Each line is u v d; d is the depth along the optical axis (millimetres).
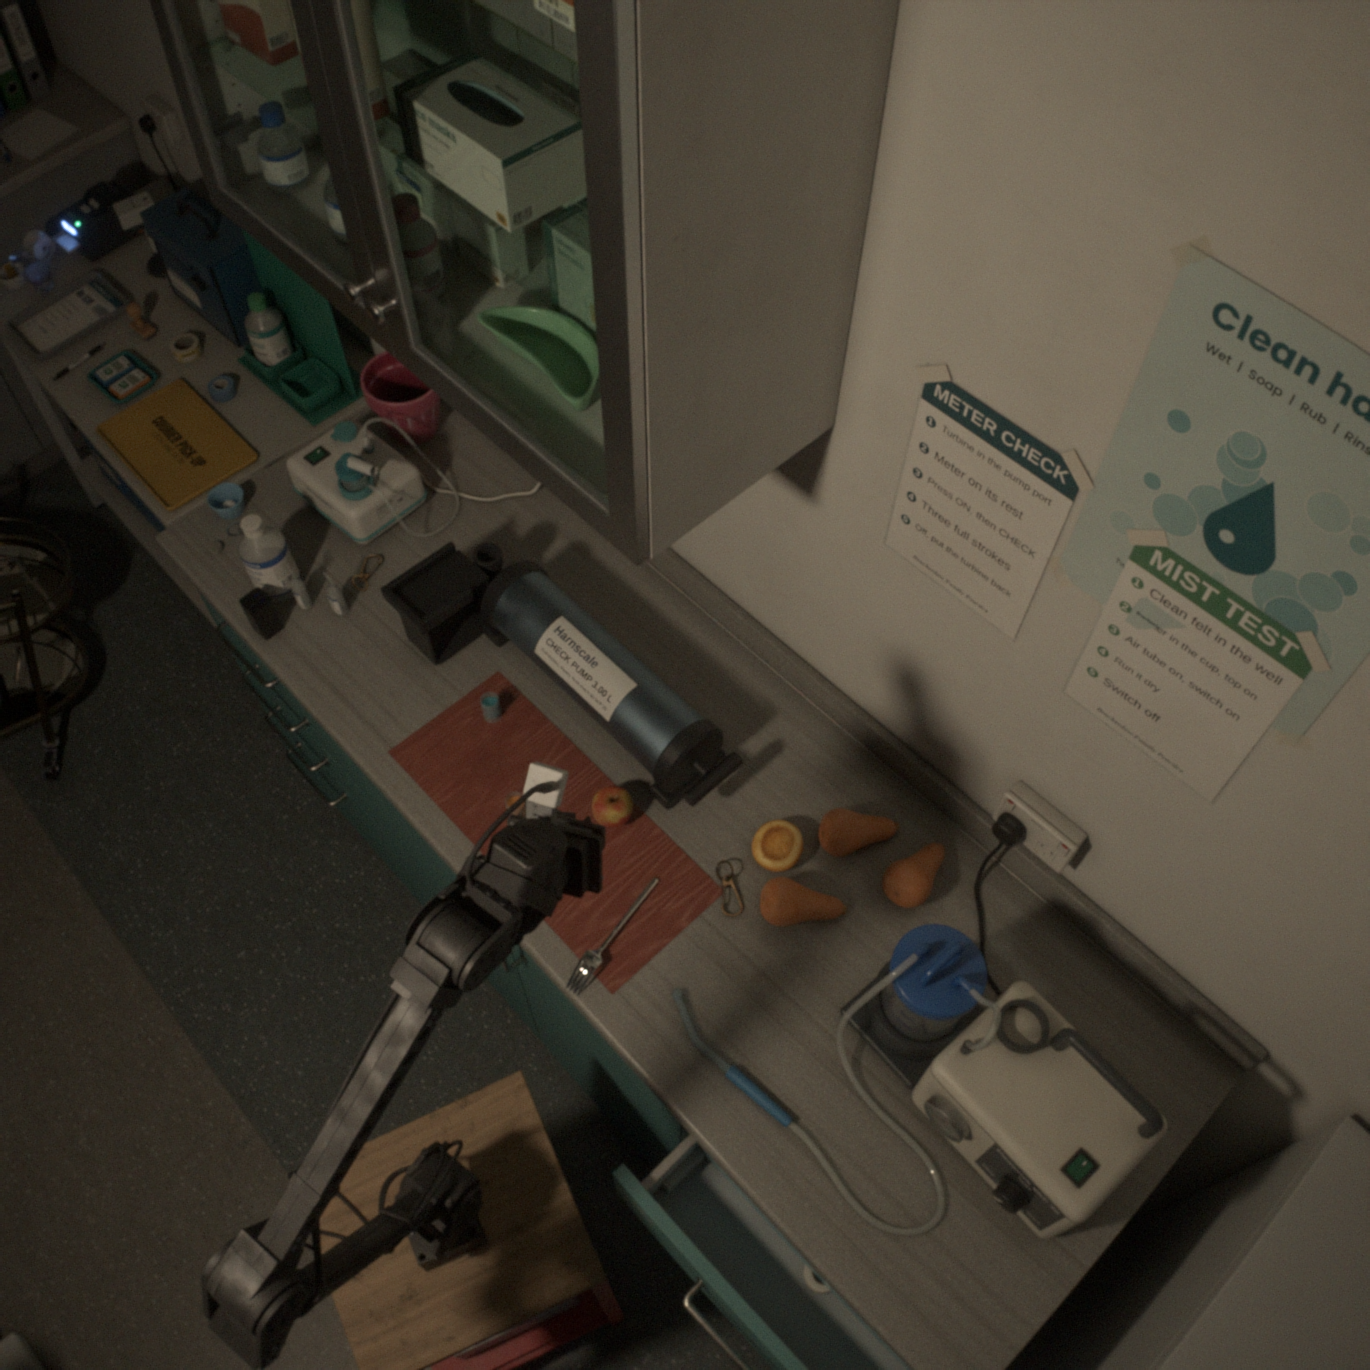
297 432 2320
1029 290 1080
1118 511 1159
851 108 1041
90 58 2694
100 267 2596
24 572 2622
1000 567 1344
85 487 3149
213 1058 2441
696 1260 1463
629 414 1108
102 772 2795
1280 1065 1509
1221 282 924
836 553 1583
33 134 2706
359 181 1243
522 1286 1564
